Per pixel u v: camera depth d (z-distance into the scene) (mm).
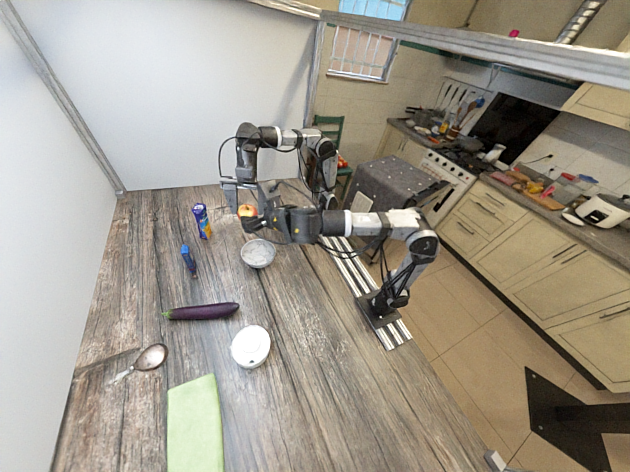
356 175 1724
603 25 1517
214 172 1063
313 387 568
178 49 702
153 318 615
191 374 541
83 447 428
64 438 432
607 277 1407
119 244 763
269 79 869
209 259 787
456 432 556
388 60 2201
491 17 2035
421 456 511
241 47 762
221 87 823
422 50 2229
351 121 2487
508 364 1617
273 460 463
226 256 810
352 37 3262
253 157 568
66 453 419
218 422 476
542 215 1590
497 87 2104
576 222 1511
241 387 541
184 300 667
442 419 571
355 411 549
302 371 590
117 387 499
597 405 1267
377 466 485
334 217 401
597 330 1499
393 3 1959
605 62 263
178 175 1001
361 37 3314
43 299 468
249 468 448
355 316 733
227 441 470
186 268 745
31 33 570
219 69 782
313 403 545
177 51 705
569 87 1708
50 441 416
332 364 616
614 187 1621
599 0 1355
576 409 1344
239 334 573
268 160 1137
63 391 467
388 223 404
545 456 1260
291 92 938
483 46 372
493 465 512
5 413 354
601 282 1434
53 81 627
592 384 1619
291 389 557
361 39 3335
